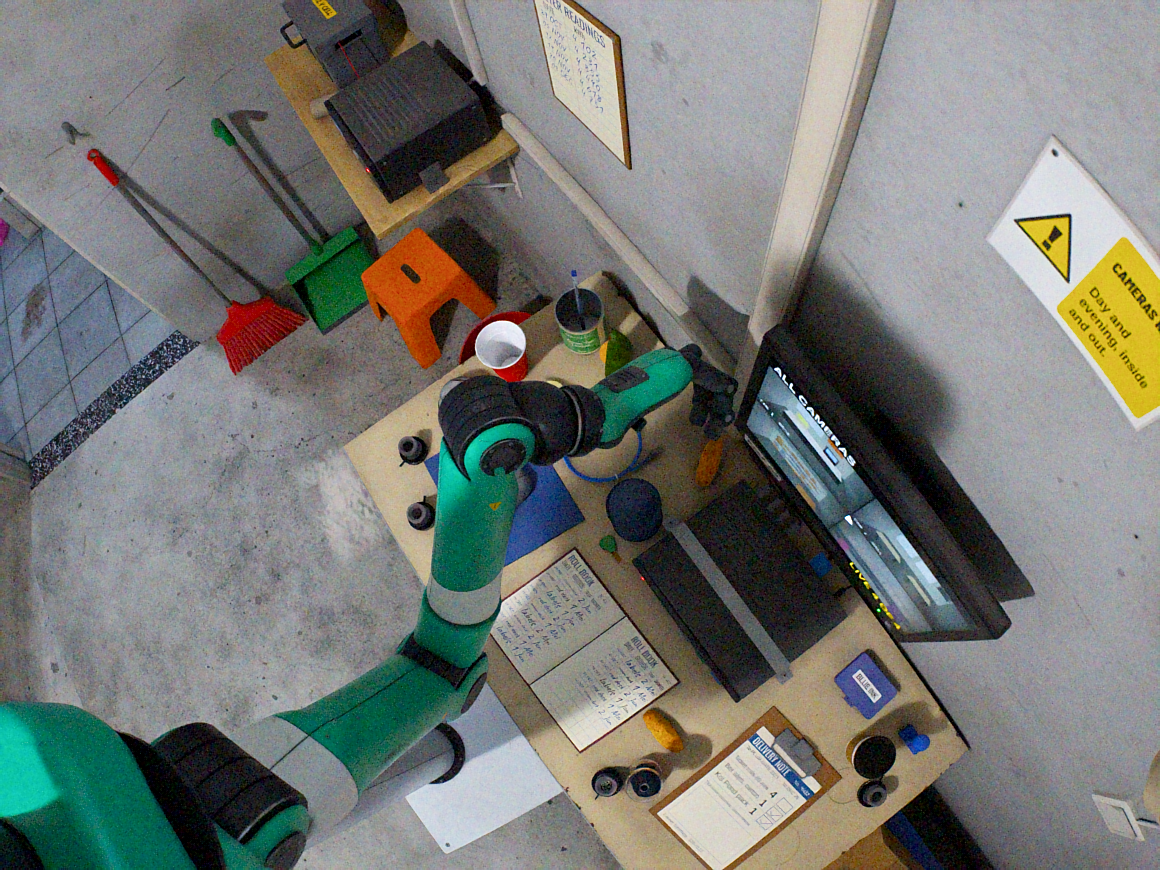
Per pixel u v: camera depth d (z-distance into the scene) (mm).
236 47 1470
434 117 1140
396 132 1141
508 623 1067
